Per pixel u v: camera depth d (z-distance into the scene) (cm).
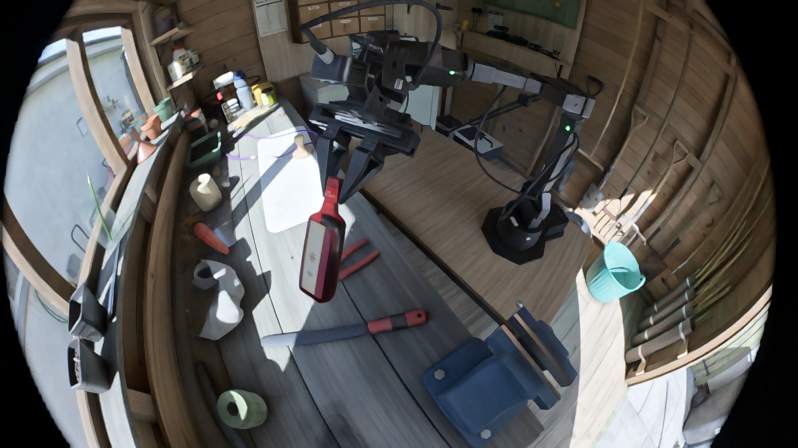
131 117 176.5
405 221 68.3
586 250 60.1
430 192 75.8
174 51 63.2
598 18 74.1
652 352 70.4
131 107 202.8
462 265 59.0
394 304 43.4
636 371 77.6
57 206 53.3
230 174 70.3
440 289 139.0
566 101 27.9
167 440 15.4
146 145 44.0
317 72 18.8
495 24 143.6
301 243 52.2
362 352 37.7
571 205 175.3
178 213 59.5
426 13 155.0
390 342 38.8
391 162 86.1
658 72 57.7
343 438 27.9
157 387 21.8
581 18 82.0
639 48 61.1
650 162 93.7
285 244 52.1
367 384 34.1
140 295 36.4
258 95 104.0
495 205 72.2
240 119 96.1
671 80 51.0
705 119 36.7
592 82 104.9
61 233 57.6
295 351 37.3
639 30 52.1
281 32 117.6
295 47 131.2
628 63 71.3
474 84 211.0
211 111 117.7
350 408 31.4
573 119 34.4
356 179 27.6
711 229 51.8
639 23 45.6
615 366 92.1
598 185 135.0
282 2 101.1
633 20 51.1
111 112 145.8
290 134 83.9
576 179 161.1
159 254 43.2
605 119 115.1
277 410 30.0
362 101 24.7
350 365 36.2
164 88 63.7
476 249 61.9
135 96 213.0
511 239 59.3
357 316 41.9
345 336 38.6
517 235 57.2
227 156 78.1
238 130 92.1
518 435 26.2
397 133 28.4
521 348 25.9
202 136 85.9
